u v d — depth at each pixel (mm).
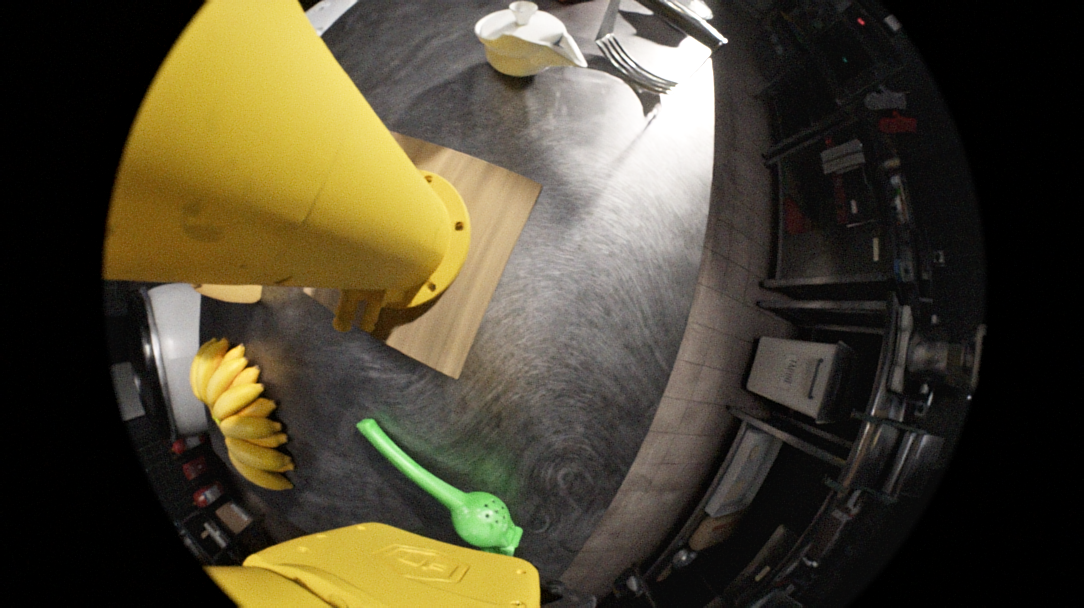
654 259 237
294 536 814
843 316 951
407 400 208
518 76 229
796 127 1066
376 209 87
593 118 236
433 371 212
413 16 215
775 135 1385
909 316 313
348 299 164
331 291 193
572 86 235
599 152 235
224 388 132
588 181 233
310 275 73
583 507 222
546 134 230
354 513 189
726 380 1232
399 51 213
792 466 920
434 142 217
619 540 1135
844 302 656
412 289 194
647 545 1156
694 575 996
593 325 229
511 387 219
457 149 220
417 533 114
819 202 1224
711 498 998
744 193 1290
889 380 344
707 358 1217
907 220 424
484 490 212
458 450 211
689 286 241
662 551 1170
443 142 218
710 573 895
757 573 391
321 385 196
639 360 233
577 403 225
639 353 233
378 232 95
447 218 192
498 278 212
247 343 181
